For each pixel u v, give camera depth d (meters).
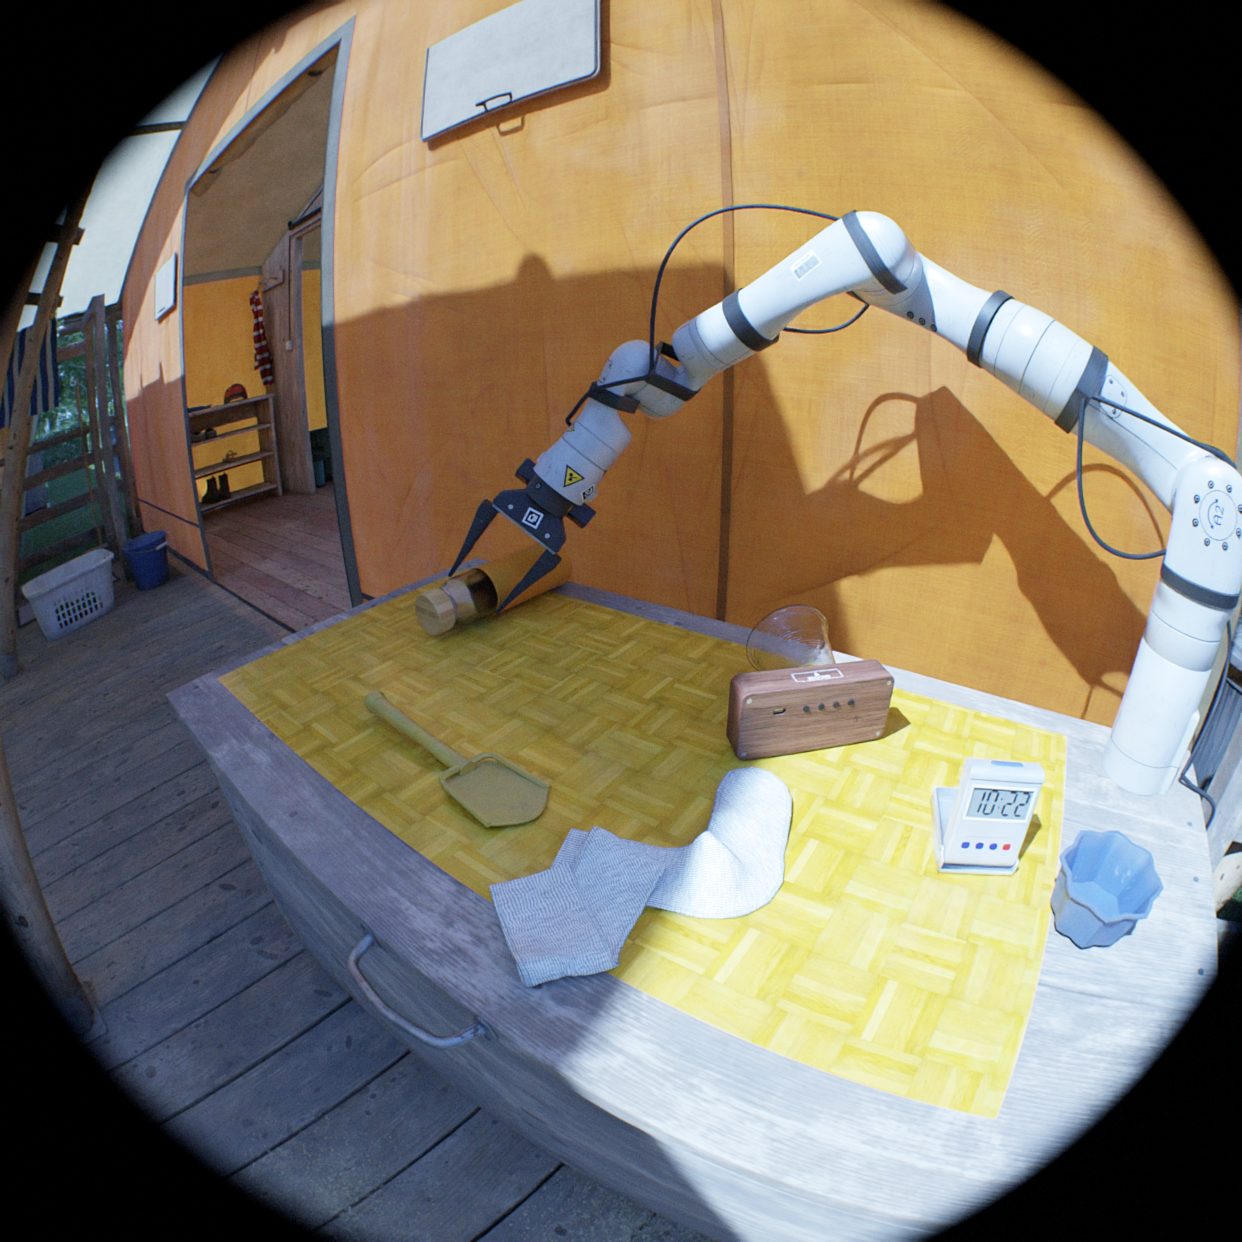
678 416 0.924
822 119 0.609
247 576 2.680
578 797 0.516
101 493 2.860
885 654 0.864
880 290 0.521
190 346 3.546
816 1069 0.276
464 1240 0.447
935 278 0.523
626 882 0.415
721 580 0.982
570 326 0.977
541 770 0.550
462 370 1.154
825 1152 0.222
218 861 1.069
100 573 2.222
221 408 3.656
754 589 0.956
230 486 4.222
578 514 0.876
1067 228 0.493
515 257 0.983
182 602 2.405
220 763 0.533
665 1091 0.273
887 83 0.530
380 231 1.152
